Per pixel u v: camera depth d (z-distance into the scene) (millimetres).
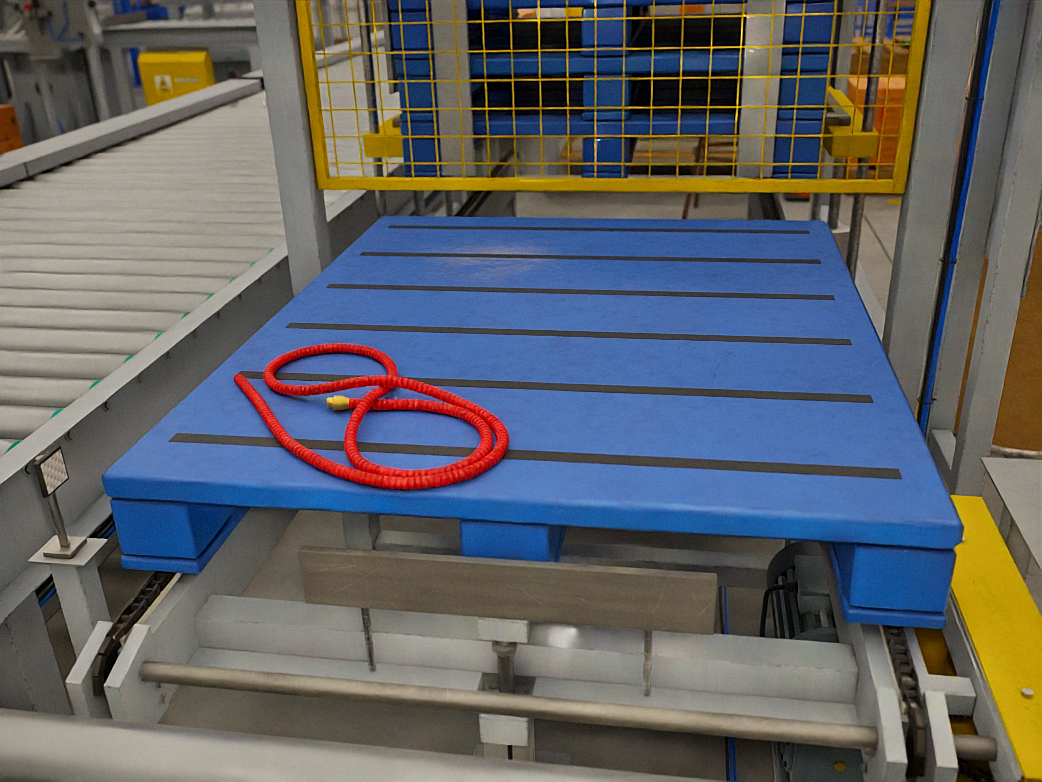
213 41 6367
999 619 1124
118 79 6531
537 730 1782
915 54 1950
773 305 1626
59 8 6209
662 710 1043
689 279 1761
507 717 1184
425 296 1725
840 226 2903
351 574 1157
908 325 2160
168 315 2106
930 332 1929
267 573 2254
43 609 1808
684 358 1438
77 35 6266
